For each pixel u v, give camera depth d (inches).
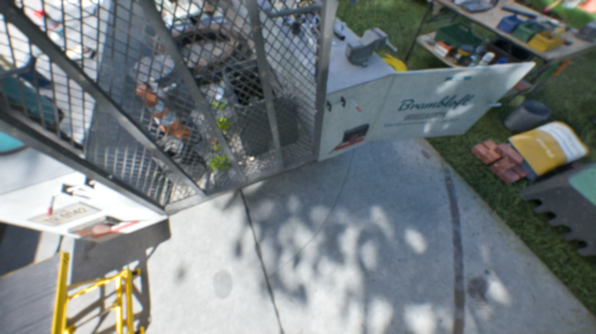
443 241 62.43
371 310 53.79
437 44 95.04
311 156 56.44
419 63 110.00
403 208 68.10
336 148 60.74
